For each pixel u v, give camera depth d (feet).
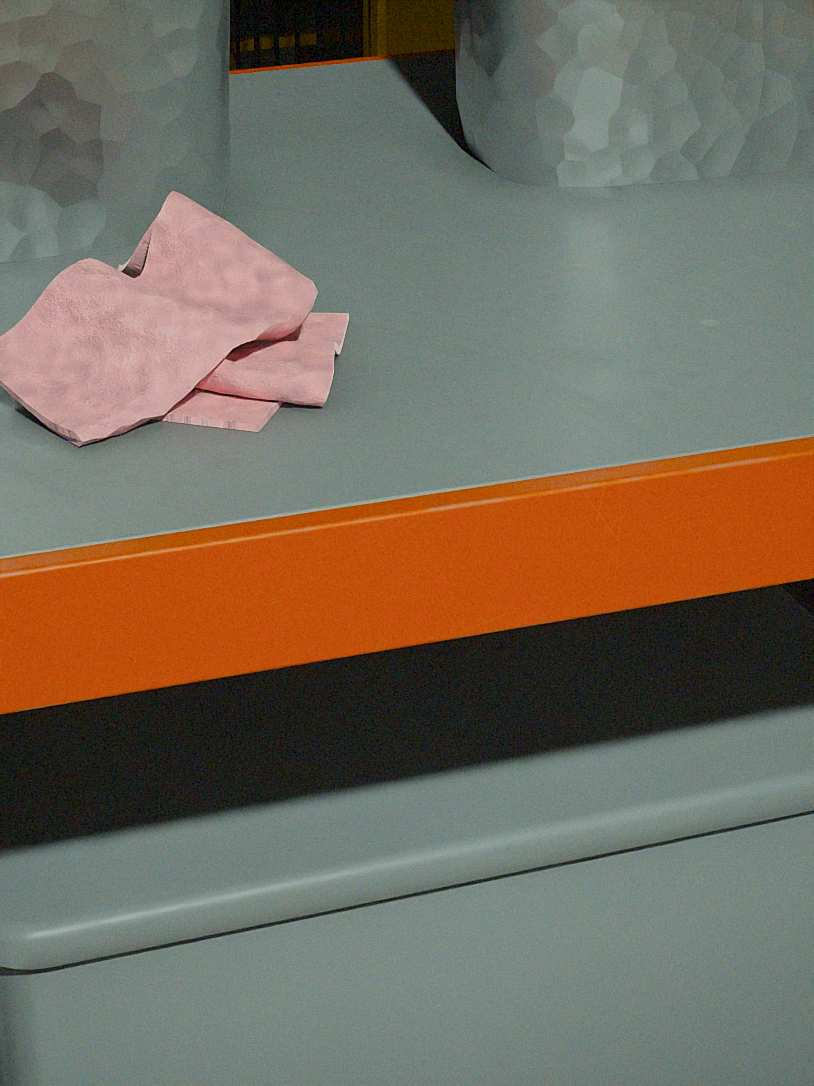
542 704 3.835
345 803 3.599
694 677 3.904
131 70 3.458
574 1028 3.737
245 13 22.112
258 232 3.603
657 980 3.752
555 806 3.590
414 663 3.945
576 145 3.734
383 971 3.577
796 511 3.001
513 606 2.929
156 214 3.560
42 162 3.461
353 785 3.640
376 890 3.485
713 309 3.347
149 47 3.457
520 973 3.660
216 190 3.616
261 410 3.044
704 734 3.758
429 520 2.849
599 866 3.628
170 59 3.481
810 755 3.706
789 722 3.787
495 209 3.683
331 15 22.047
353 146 3.933
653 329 3.287
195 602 2.797
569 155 3.742
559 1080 3.769
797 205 3.696
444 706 3.831
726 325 3.299
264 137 3.973
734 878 3.721
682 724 3.784
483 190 3.755
